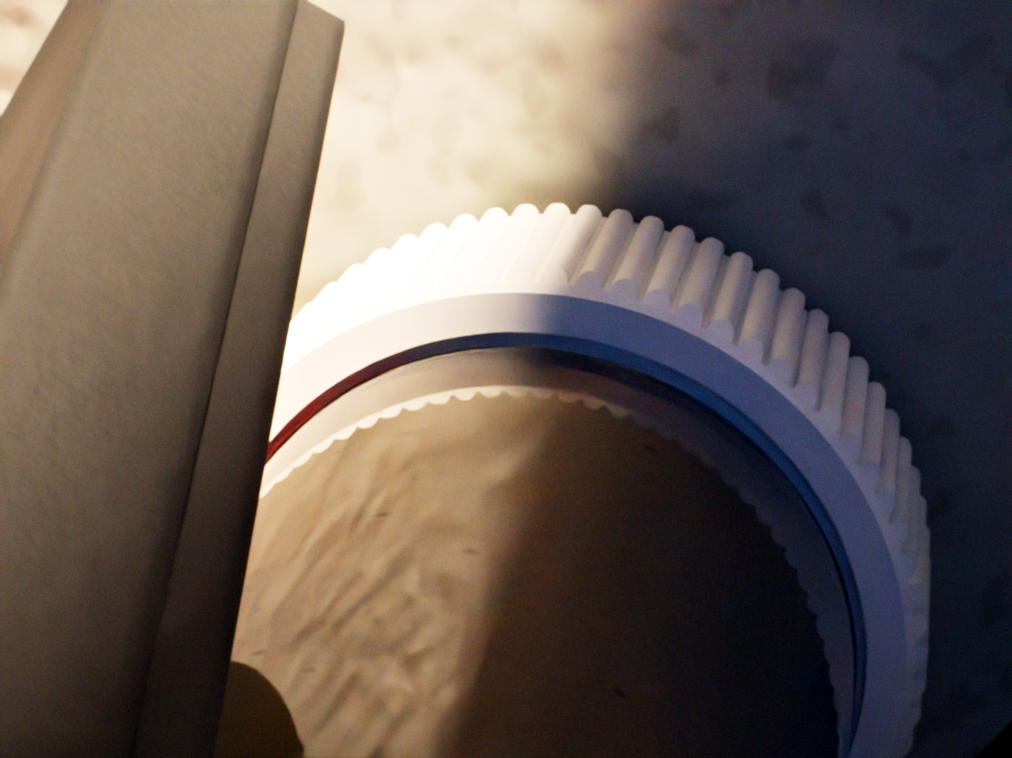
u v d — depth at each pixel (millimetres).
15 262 51
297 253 60
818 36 95
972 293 98
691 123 97
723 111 97
